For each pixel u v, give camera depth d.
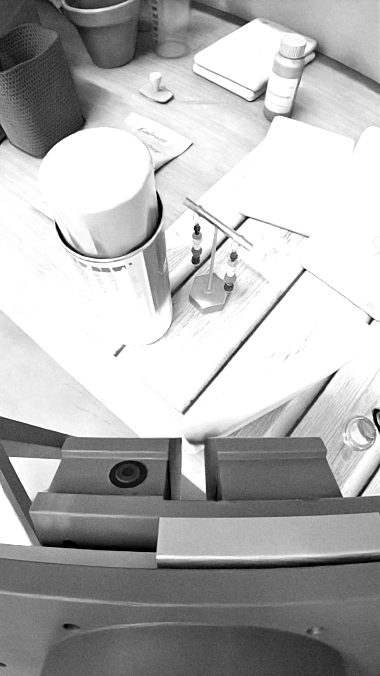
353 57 0.449
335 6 0.400
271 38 0.433
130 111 0.434
